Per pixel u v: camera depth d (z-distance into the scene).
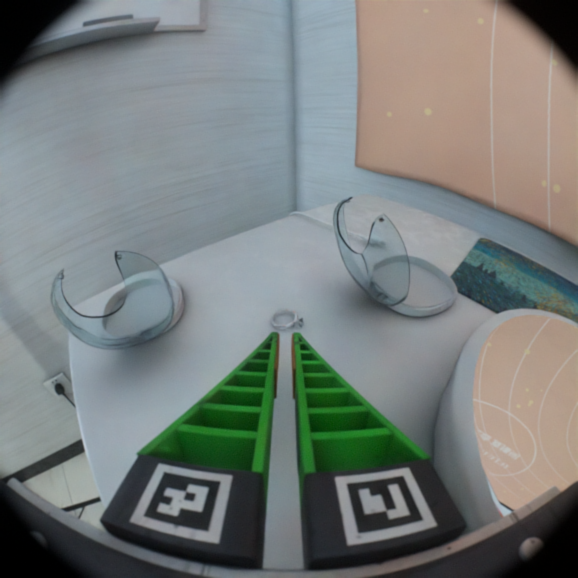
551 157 0.245
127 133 0.446
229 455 0.063
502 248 0.310
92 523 0.443
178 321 0.209
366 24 0.347
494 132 0.302
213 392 0.083
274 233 0.346
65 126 0.335
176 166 0.571
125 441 0.119
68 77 0.277
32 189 0.341
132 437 0.123
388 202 0.462
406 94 0.395
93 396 0.142
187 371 0.168
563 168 0.236
